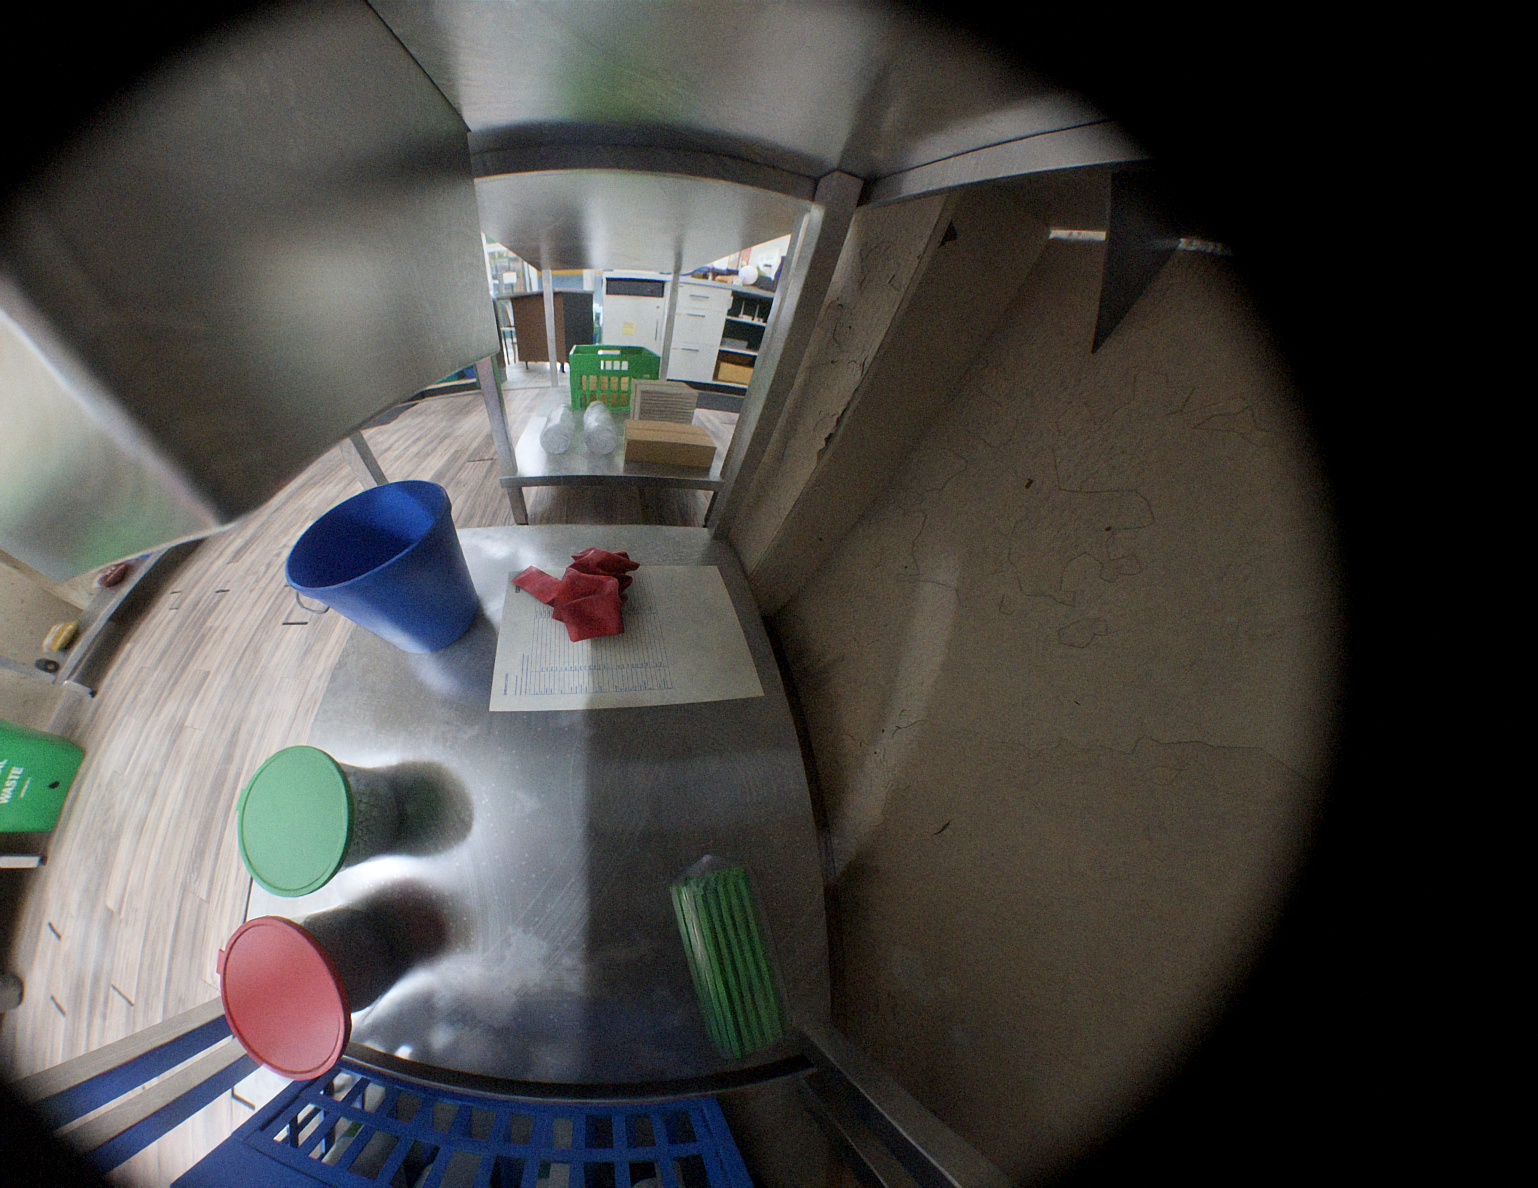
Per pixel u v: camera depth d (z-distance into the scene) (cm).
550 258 62.8
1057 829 10.4
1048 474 12.3
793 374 29.5
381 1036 15.1
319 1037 9.3
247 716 52.5
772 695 41.1
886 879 27.6
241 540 97.5
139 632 67.0
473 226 13.8
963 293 10.3
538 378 232.0
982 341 13.1
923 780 26.8
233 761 45.9
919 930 19.6
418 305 12.0
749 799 33.1
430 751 36.5
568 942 24.1
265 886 16.3
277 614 71.0
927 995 14.1
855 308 18.7
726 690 41.7
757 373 46.0
